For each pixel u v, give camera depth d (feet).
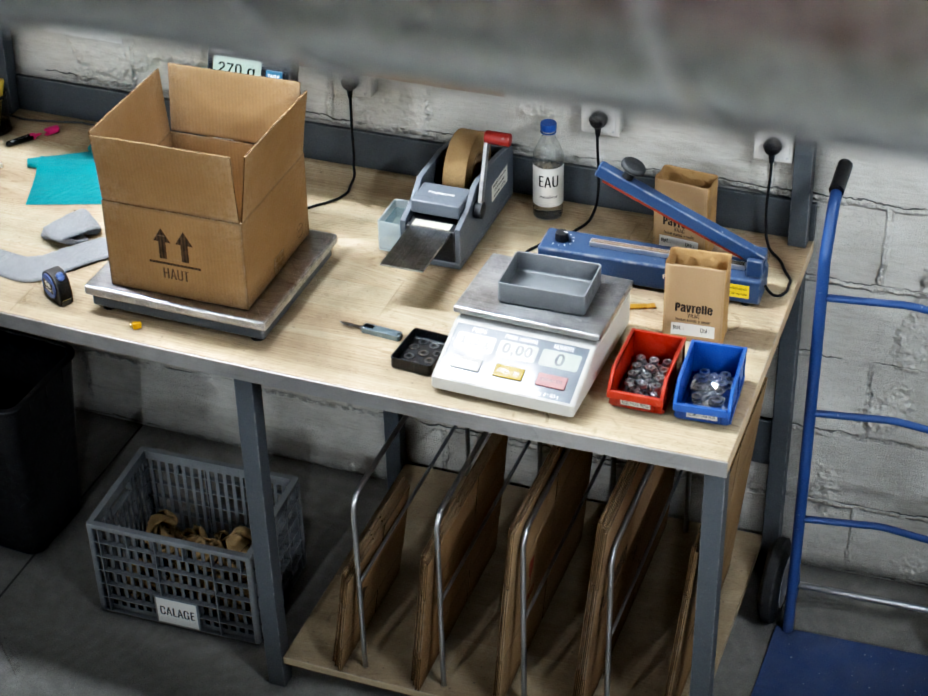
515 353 11.241
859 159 12.544
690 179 12.641
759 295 12.082
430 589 12.193
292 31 1.978
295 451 15.299
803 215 12.676
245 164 11.171
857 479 13.738
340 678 13.070
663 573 13.724
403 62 1.990
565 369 11.127
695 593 11.702
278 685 12.983
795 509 12.964
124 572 13.354
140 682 12.943
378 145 13.590
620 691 12.612
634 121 12.930
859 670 13.161
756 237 12.915
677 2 1.760
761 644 13.451
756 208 12.887
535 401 11.028
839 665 13.211
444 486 14.611
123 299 11.804
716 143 12.816
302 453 15.285
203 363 11.558
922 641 13.461
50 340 14.138
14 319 11.907
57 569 13.998
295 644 12.962
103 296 11.848
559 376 11.100
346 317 11.967
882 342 13.137
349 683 13.027
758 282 12.039
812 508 13.983
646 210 13.159
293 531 13.844
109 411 15.764
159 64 13.928
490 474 13.144
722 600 13.459
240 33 2.021
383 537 12.908
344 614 12.437
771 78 1.810
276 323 11.793
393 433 12.673
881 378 13.275
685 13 1.768
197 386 15.304
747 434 12.482
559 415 11.074
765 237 12.772
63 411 14.065
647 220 13.103
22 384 14.384
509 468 14.684
